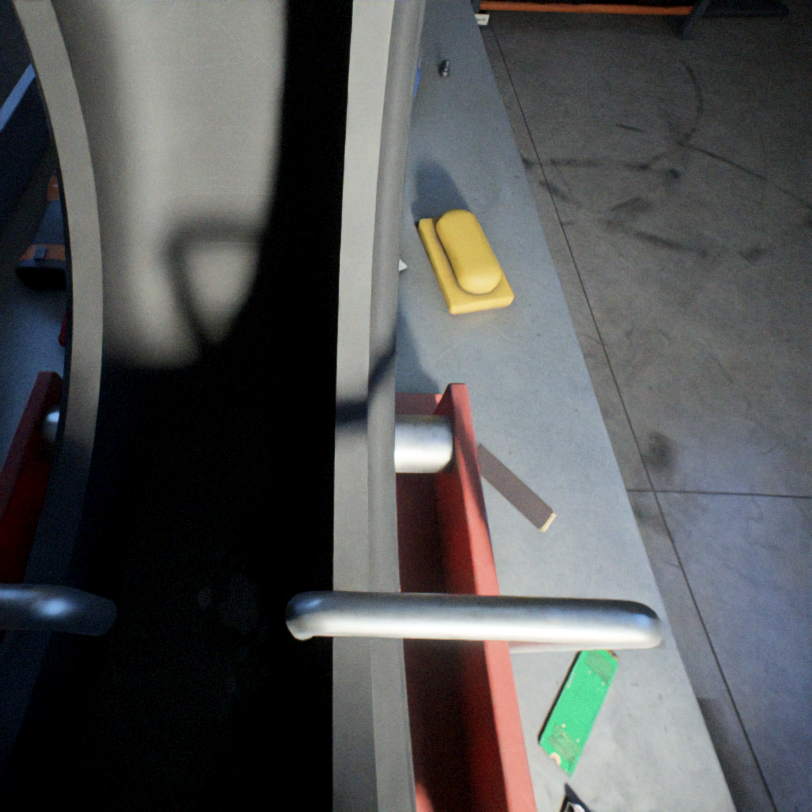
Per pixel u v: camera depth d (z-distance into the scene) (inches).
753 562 47.36
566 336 21.41
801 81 94.59
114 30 12.06
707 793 13.45
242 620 12.33
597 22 106.54
